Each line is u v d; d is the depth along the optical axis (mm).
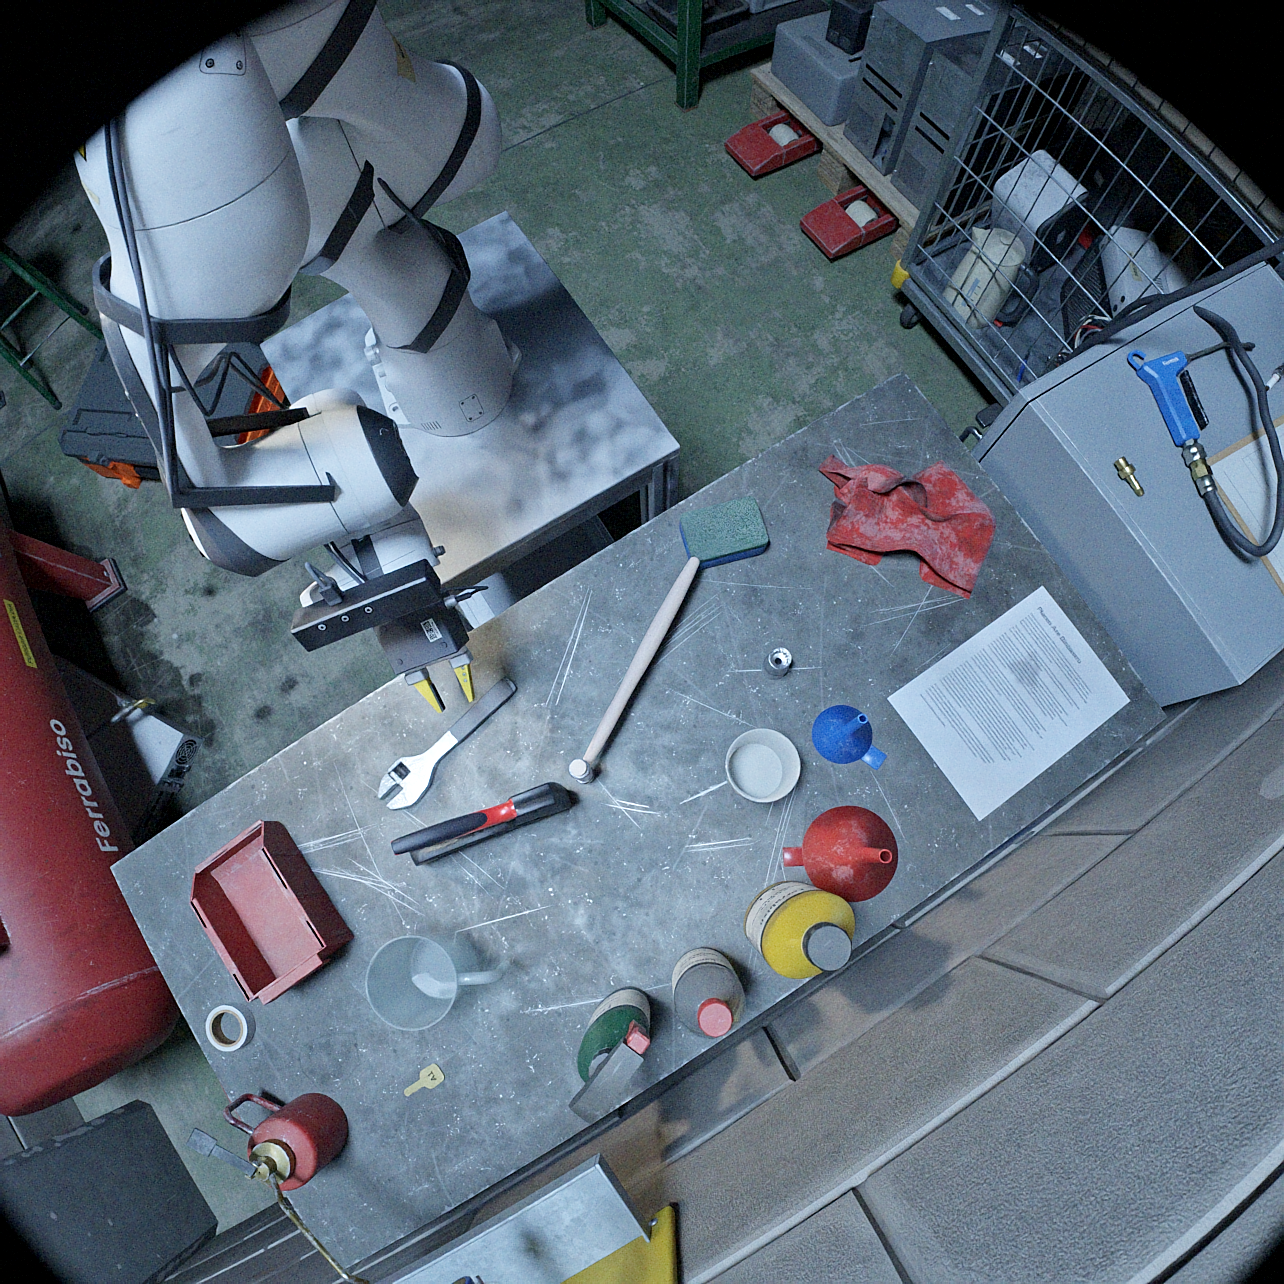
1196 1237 230
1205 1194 243
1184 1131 284
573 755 823
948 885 856
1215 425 788
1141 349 805
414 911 797
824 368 1845
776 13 1871
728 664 838
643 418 862
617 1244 481
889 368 1844
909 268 1662
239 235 318
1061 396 794
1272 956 350
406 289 635
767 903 705
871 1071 539
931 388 1834
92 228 1987
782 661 804
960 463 876
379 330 701
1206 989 367
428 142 502
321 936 723
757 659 839
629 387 869
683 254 1909
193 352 371
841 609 848
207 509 484
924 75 1474
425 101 478
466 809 815
